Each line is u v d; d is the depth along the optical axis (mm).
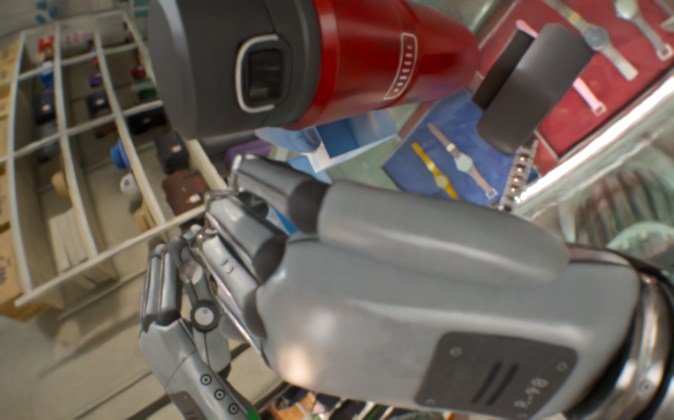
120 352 1071
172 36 58
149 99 1573
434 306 58
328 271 64
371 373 66
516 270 55
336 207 63
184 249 174
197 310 165
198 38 58
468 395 60
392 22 100
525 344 51
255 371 1208
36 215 1071
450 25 148
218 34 61
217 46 62
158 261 193
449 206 62
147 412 1074
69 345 949
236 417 147
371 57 98
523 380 52
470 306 56
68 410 784
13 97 999
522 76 115
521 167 207
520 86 119
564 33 90
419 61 126
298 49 78
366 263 64
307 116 107
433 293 59
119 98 1821
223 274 102
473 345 55
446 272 60
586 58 88
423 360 60
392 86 127
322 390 77
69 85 1650
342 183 66
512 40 120
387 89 122
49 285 773
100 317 1104
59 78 1228
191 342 155
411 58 121
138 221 1185
